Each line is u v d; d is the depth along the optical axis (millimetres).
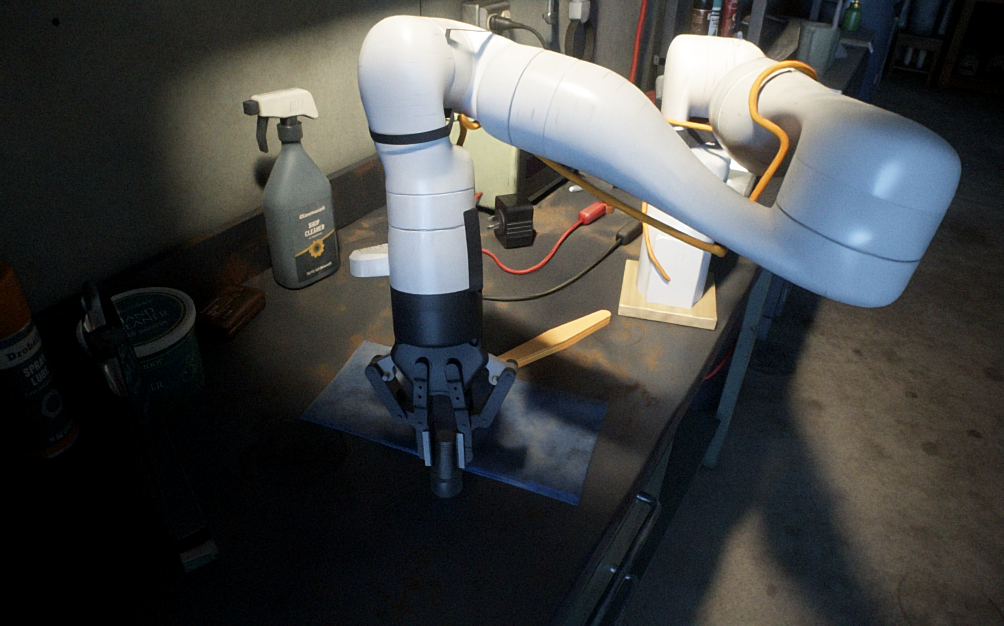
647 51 2073
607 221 1111
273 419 697
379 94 463
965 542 1615
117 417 690
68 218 696
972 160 4146
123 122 717
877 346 2352
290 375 759
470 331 535
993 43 5945
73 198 694
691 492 1776
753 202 415
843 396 2114
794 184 374
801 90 441
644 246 862
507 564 554
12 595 762
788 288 2279
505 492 622
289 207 847
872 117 342
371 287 923
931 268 2865
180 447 657
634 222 1059
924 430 1975
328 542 568
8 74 596
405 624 504
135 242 779
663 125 417
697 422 1750
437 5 1126
